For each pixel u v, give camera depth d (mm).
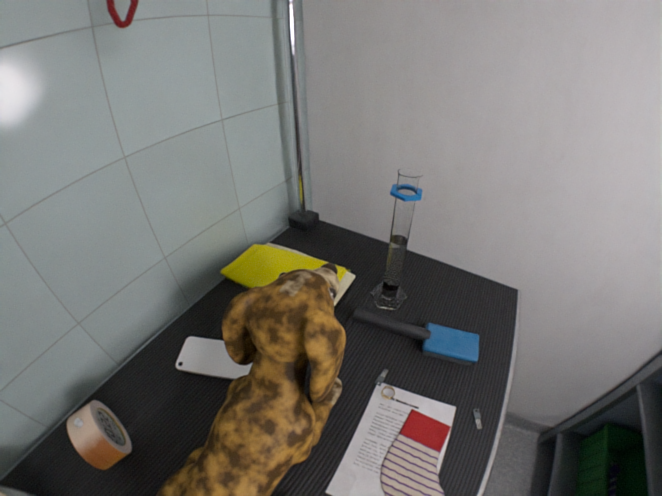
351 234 675
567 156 386
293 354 242
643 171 296
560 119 361
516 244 545
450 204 595
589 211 405
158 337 433
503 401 326
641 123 263
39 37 158
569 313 533
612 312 451
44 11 147
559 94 339
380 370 391
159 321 476
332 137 671
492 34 349
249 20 406
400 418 328
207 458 214
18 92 166
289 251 599
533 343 643
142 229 396
